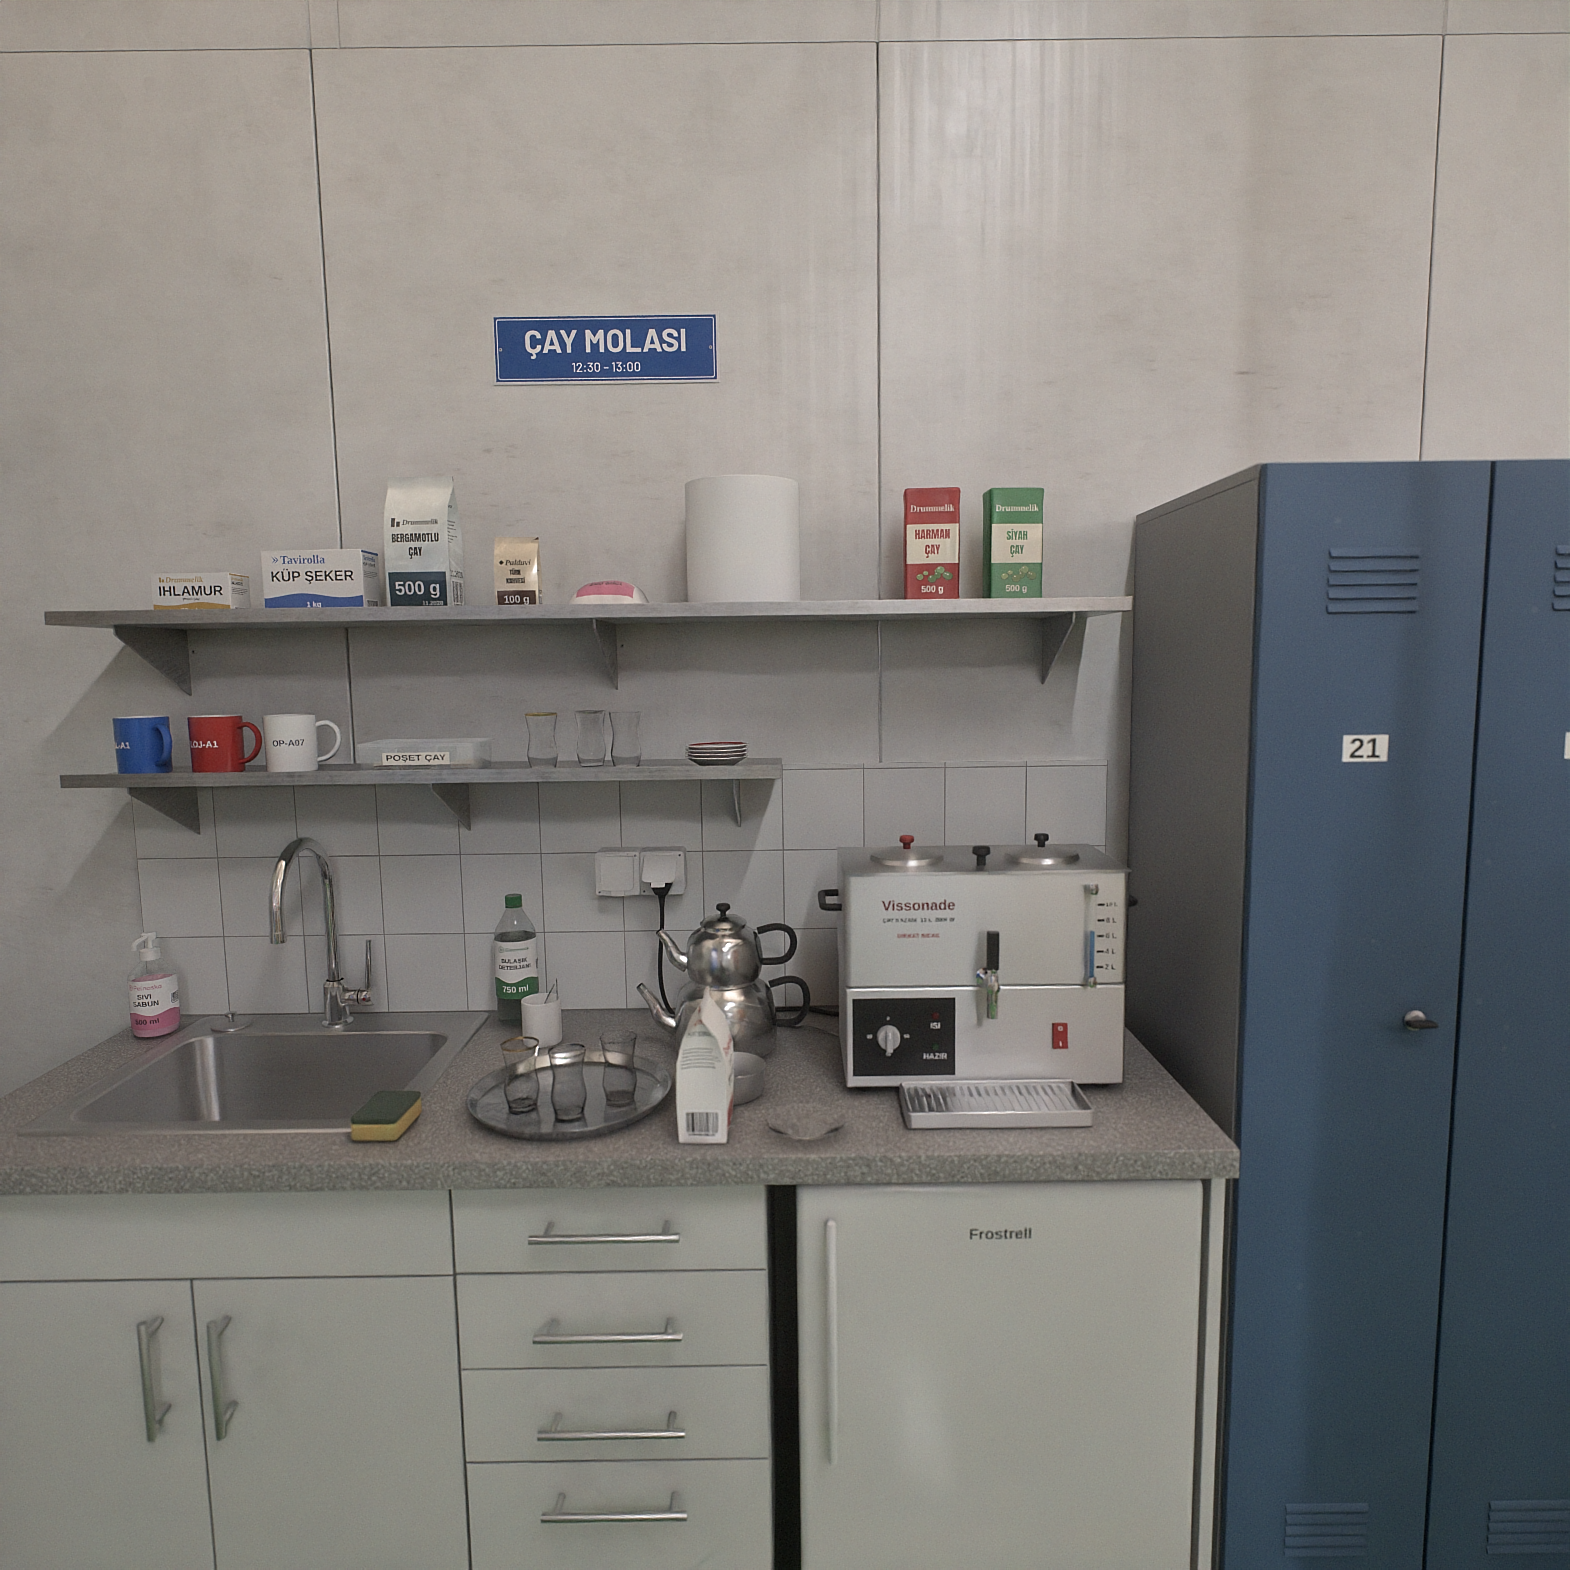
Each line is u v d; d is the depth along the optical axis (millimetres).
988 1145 1371
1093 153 1775
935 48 1755
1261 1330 1478
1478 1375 1487
